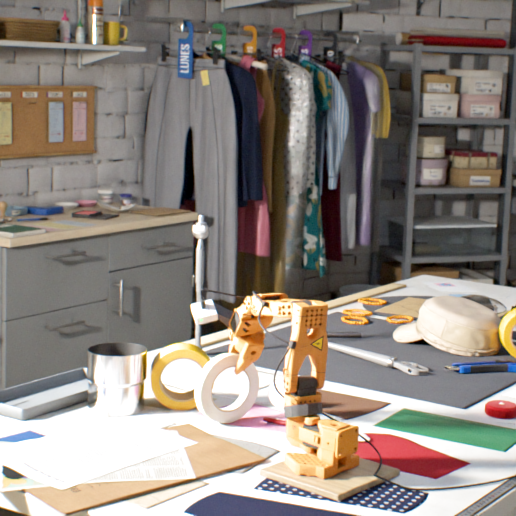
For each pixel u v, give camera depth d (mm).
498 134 7082
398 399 2257
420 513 1699
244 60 5165
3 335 4119
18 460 1809
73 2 4892
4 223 4286
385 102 5958
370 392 2297
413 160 6347
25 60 4708
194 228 2465
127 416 2091
